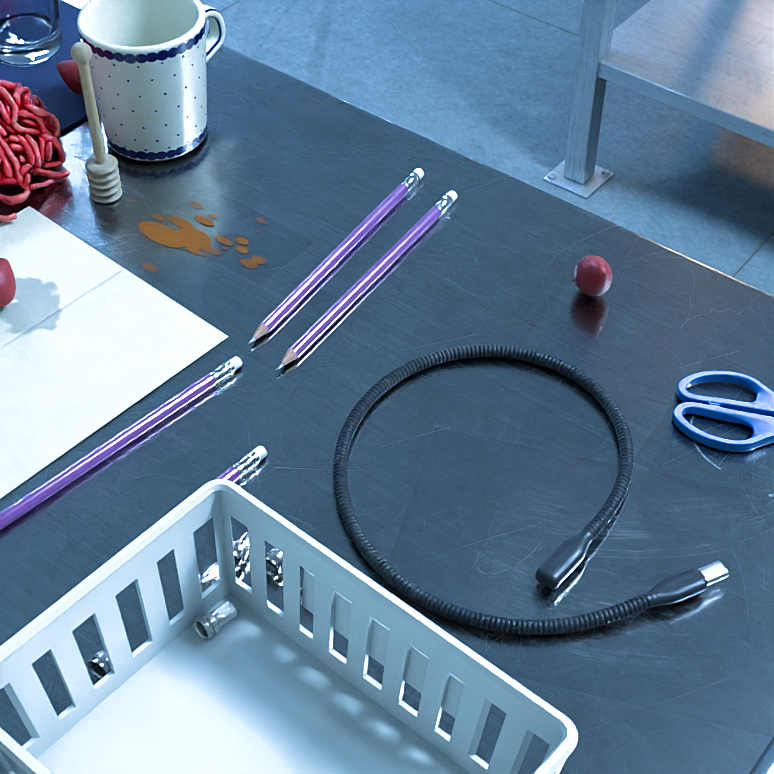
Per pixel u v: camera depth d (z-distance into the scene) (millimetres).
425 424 781
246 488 748
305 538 633
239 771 629
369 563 709
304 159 948
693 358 819
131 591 701
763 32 2407
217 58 1032
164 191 923
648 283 864
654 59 2347
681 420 776
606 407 784
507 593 702
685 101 2280
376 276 860
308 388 800
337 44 2830
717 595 703
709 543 725
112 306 845
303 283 851
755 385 795
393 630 618
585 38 2325
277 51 2811
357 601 626
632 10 2928
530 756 640
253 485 750
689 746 644
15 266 869
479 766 622
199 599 680
